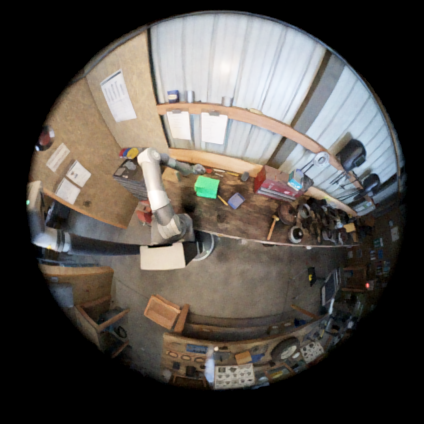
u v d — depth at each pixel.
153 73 0.320
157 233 0.540
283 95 0.407
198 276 1.310
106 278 0.808
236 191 1.025
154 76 0.348
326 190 1.071
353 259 1.192
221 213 0.895
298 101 0.394
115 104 0.411
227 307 1.086
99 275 0.684
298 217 0.964
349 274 0.984
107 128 0.637
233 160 0.999
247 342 0.356
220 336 0.675
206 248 1.312
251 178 1.141
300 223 0.930
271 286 1.281
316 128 0.501
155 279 1.169
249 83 0.406
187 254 0.372
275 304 1.097
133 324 0.586
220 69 0.342
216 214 0.885
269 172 0.842
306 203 1.073
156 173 0.404
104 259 1.061
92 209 0.727
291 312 0.962
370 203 0.587
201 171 0.986
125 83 0.269
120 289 0.896
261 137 0.799
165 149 0.997
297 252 1.604
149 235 1.499
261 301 1.144
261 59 0.218
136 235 1.450
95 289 0.498
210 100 0.583
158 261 0.287
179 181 1.004
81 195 0.541
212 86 0.470
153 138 0.857
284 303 1.090
